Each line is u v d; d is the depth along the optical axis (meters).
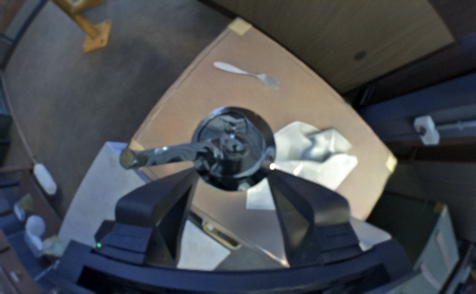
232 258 1.005
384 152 0.431
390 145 1.027
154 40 1.000
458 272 0.366
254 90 0.402
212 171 0.114
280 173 0.118
